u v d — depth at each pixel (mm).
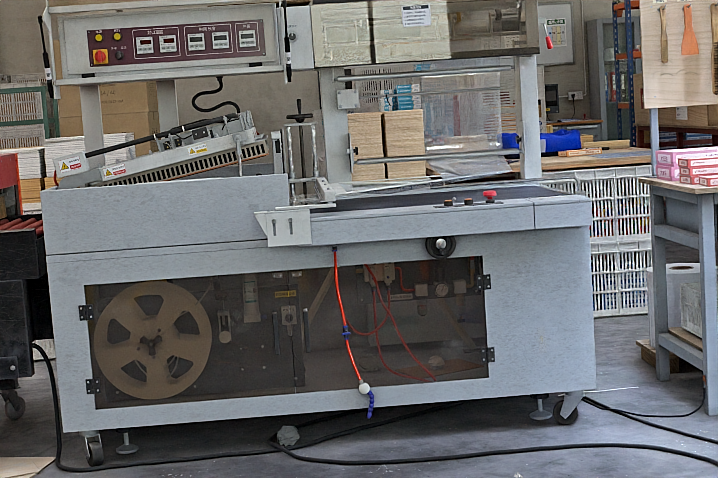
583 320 3796
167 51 4118
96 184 3892
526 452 3615
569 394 3854
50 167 6396
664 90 4274
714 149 4078
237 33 4136
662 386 4292
